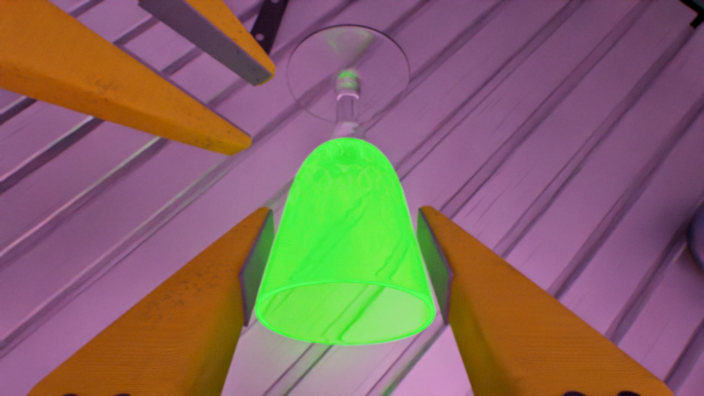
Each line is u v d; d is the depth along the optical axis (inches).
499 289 4.08
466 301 4.03
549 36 14.96
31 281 10.92
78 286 11.42
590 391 2.86
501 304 3.84
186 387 3.04
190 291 4.11
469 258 4.70
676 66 14.98
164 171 12.18
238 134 6.14
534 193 12.90
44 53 4.48
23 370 10.24
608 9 15.60
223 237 5.32
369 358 10.97
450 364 11.08
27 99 12.71
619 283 12.18
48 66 4.49
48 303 10.86
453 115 13.96
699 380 11.47
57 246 11.25
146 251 11.40
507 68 14.94
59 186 11.79
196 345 3.40
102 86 4.86
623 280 12.22
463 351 4.09
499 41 14.70
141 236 11.99
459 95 13.84
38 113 12.45
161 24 13.81
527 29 14.98
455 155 13.11
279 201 12.66
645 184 13.42
